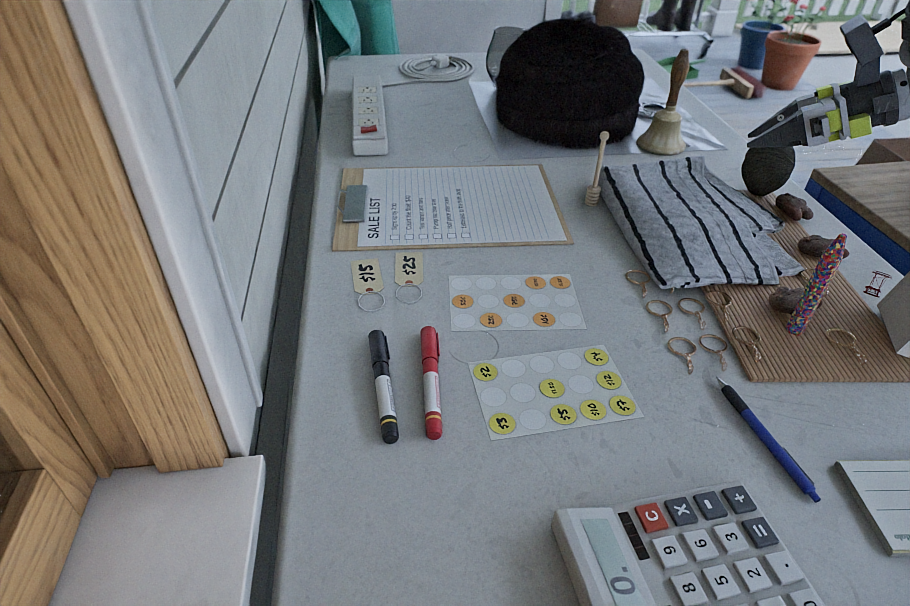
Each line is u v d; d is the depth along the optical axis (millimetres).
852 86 685
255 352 631
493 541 477
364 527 485
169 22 433
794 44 3125
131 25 331
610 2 3590
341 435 554
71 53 290
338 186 912
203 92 507
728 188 878
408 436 555
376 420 568
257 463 494
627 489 515
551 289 726
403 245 788
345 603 438
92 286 362
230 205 570
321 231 816
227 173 568
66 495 431
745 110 3083
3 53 276
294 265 940
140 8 341
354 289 719
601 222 845
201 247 429
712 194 838
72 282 359
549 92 974
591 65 951
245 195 636
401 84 1245
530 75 981
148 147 343
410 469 527
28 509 386
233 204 582
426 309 694
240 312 580
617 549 453
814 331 669
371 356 618
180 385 424
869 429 570
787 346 649
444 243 792
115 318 380
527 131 1027
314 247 787
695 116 1141
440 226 824
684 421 573
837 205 920
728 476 527
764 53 3492
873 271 765
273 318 741
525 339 658
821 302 688
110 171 322
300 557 464
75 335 398
